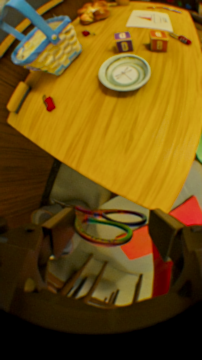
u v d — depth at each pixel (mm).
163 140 150
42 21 90
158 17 155
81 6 273
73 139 207
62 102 230
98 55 213
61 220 52
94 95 202
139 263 289
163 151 148
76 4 245
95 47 220
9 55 230
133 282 462
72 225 67
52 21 149
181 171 134
